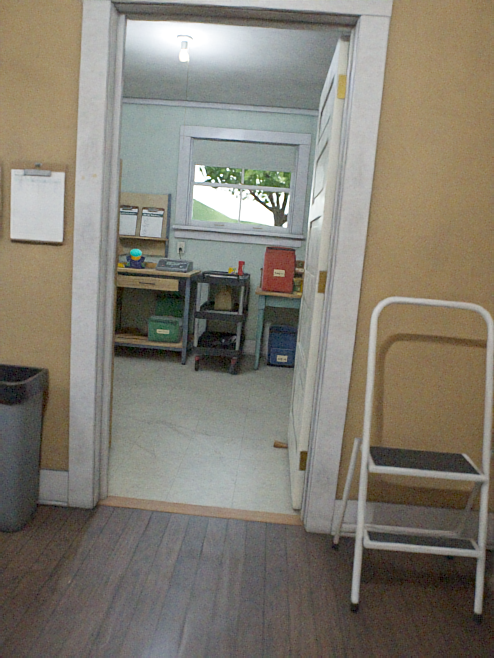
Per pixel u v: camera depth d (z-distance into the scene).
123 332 5.285
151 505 2.285
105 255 2.100
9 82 1.962
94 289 2.056
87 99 1.938
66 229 2.043
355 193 1.940
